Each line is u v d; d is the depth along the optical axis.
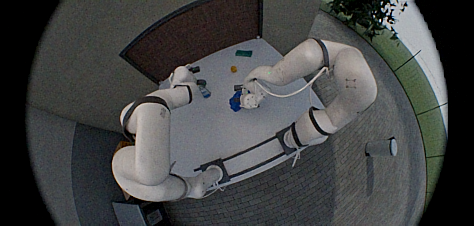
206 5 0.521
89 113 0.745
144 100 0.146
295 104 0.696
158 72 0.888
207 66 0.956
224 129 0.719
